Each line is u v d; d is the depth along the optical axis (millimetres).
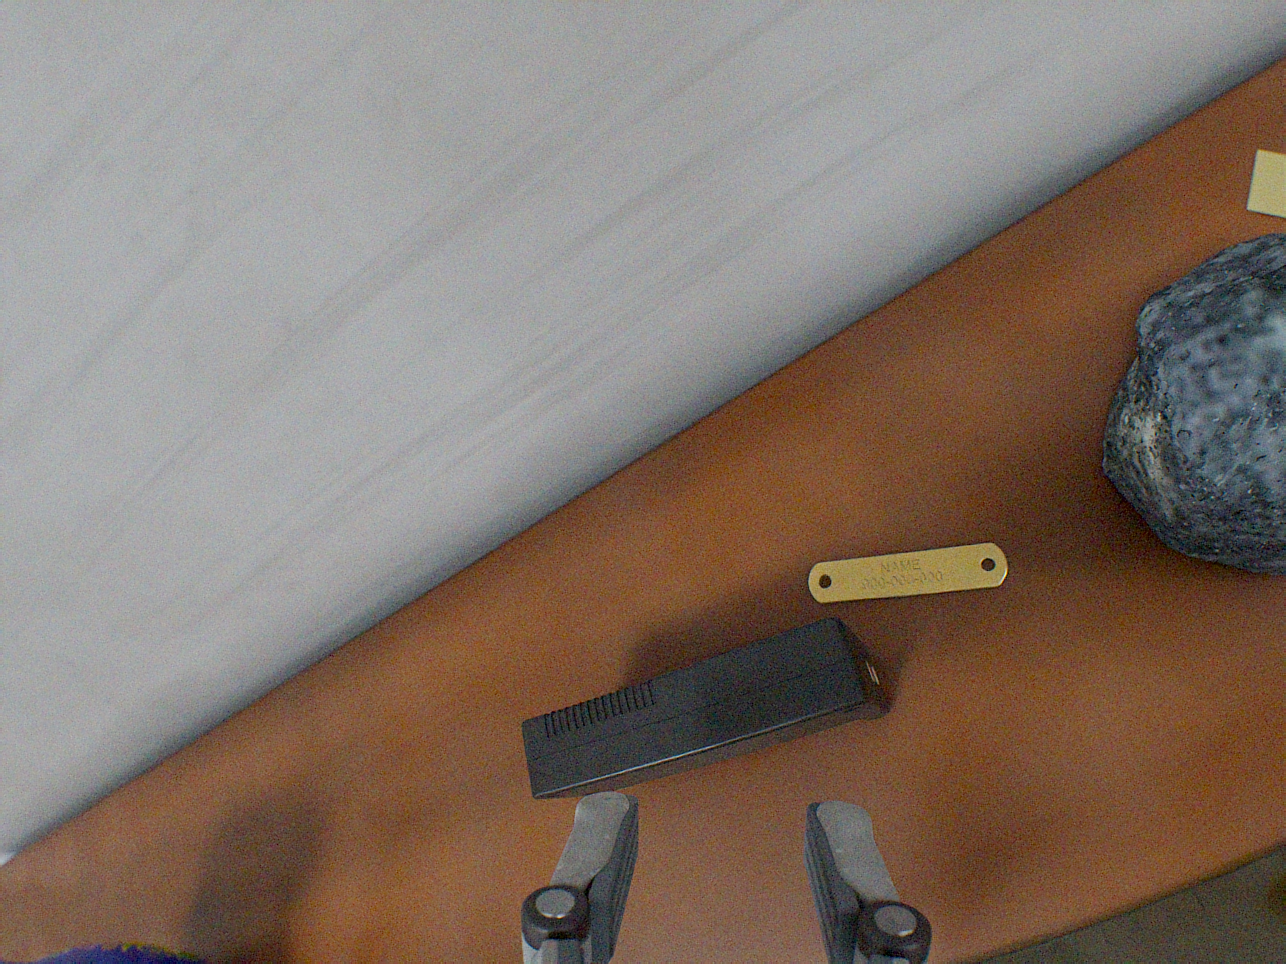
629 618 276
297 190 169
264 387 217
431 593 331
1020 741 196
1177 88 244
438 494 297
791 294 273
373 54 149
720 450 286
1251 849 155
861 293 288
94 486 220
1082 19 203
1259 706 167
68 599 261
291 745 339
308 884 300
